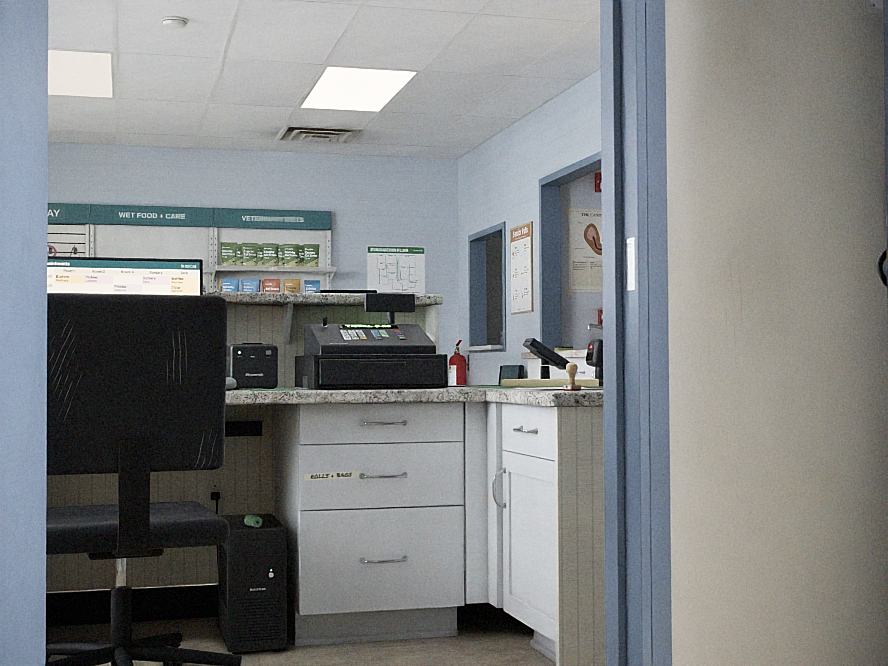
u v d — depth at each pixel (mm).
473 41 6764
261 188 10096
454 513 3616
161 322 2795
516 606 3423
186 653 3036
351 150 10115
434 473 3603
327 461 3521
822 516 1903
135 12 6184
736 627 1859
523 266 8754
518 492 3433
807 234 1911
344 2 6035
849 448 1919
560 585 3043
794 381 1897
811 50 1923
